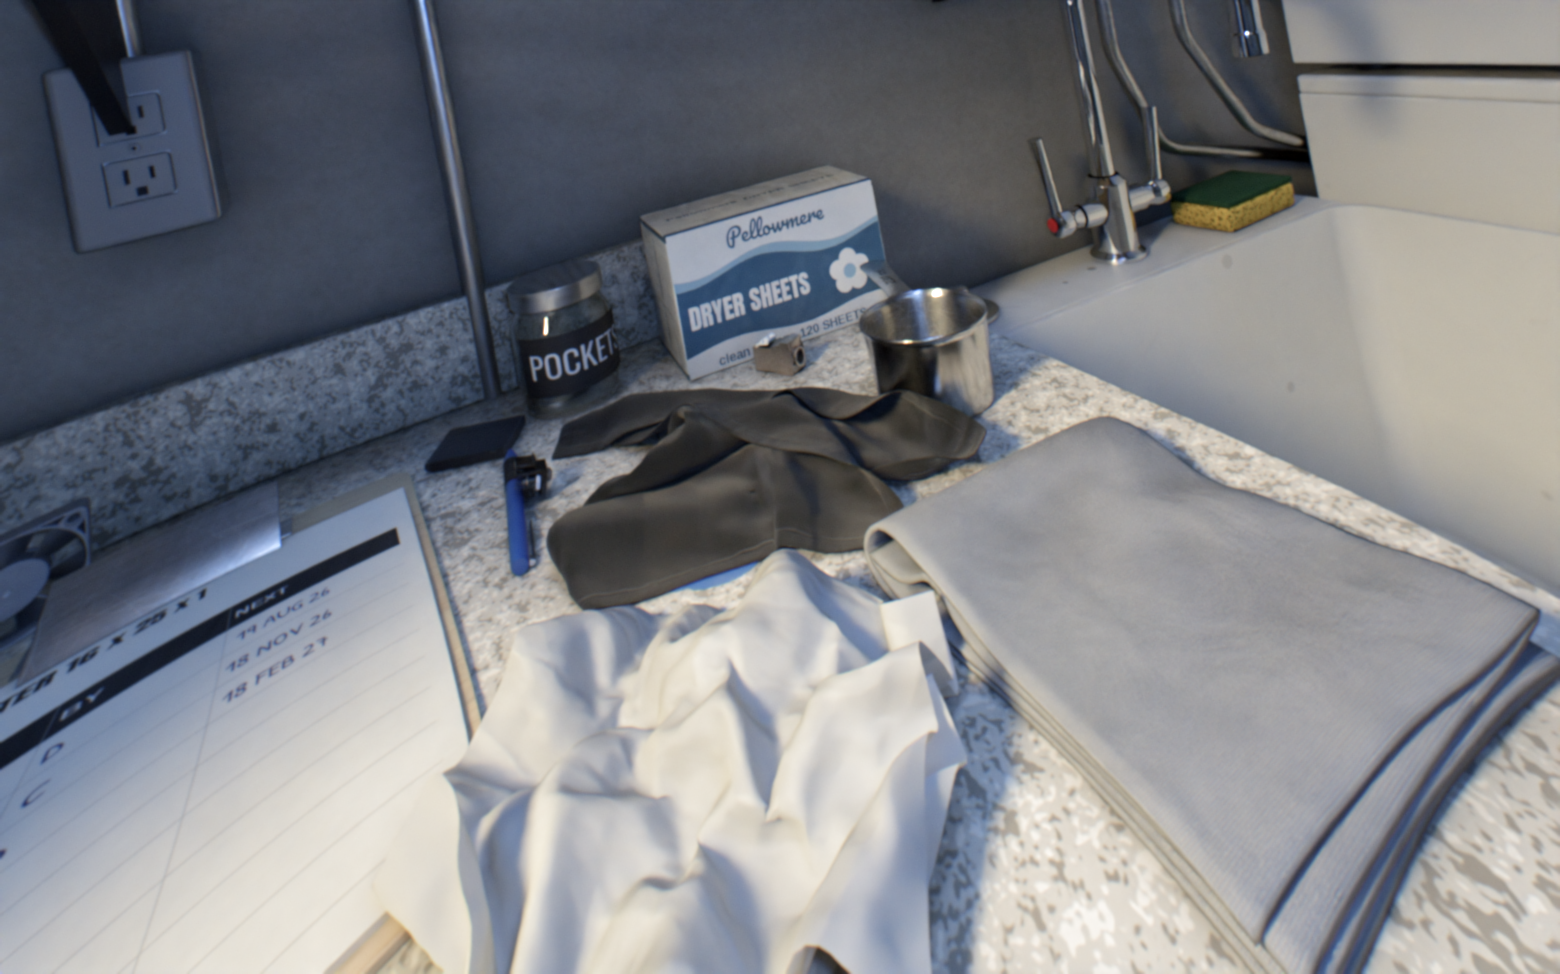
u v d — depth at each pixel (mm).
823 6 866
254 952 330
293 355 651
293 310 670
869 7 887
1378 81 960
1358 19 967
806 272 698
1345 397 938
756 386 634
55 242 619
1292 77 1129
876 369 557
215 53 659
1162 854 288
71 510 551
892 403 545
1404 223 922
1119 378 828
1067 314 813
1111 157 918
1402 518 406
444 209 715
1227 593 361
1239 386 884
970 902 286
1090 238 983
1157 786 291
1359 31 968
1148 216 1019
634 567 451
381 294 694
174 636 488
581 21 768
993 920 282
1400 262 930
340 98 690
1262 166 1098
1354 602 348
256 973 324
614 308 745
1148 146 951
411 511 551
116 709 453
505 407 681
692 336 664
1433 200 935
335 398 660
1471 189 903
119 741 434
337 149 687
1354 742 301
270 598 494
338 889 334
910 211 892
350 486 606
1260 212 956
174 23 650
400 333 679
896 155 889
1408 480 947
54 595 527
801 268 697
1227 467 454
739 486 494
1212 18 1080
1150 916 280
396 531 528
